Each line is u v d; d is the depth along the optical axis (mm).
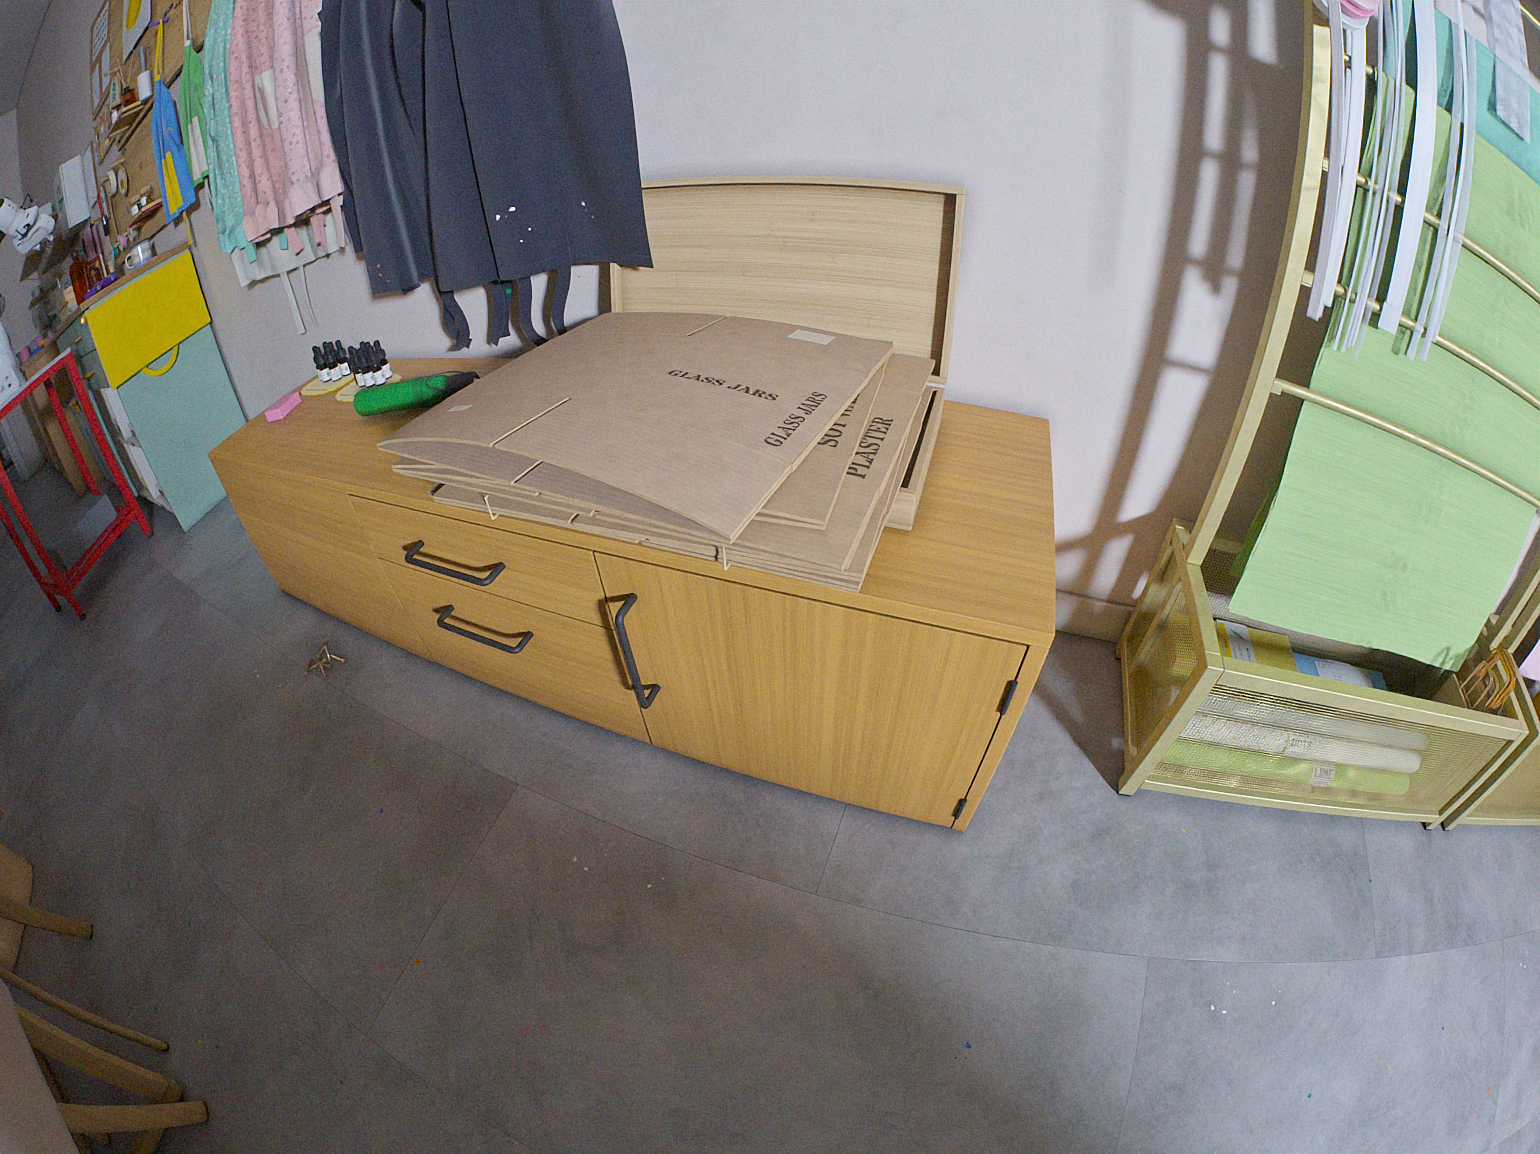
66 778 710
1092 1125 445
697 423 533
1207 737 677
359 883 704
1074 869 717
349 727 920
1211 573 867
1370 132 299
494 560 735
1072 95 529
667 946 676
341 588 1011
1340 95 258
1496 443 399
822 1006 613
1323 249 367
